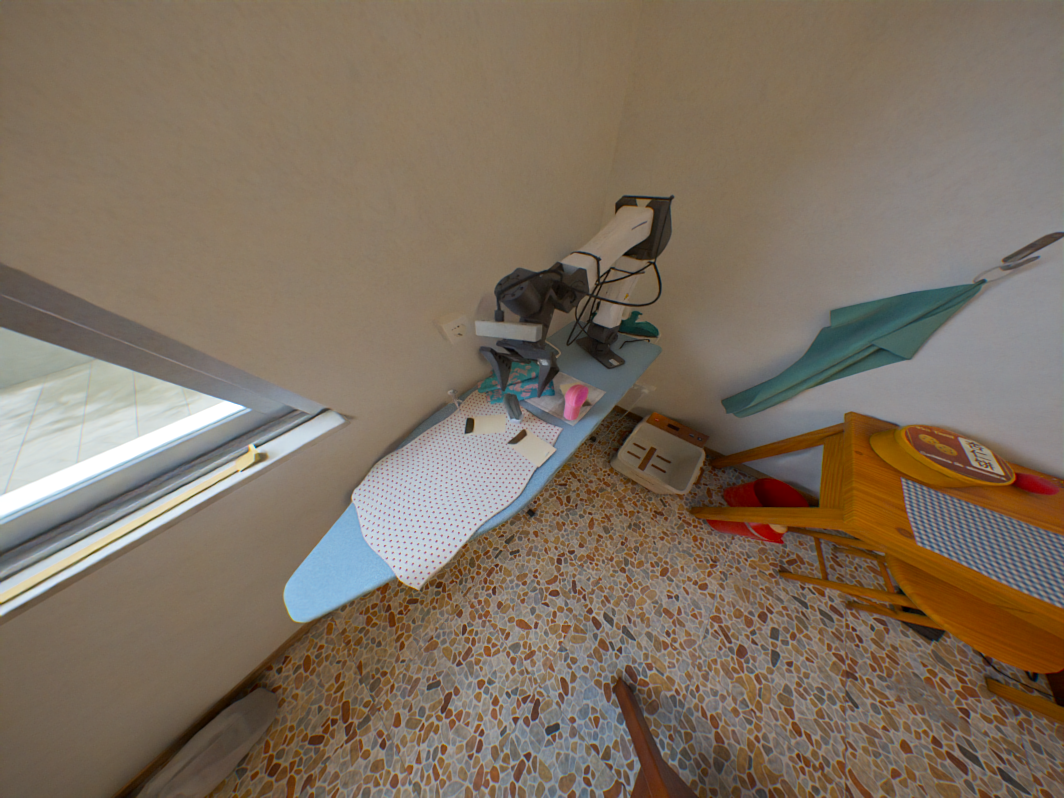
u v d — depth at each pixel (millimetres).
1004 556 435
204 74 180
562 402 593
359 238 307
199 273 232
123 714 483
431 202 343
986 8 273
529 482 452
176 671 520
